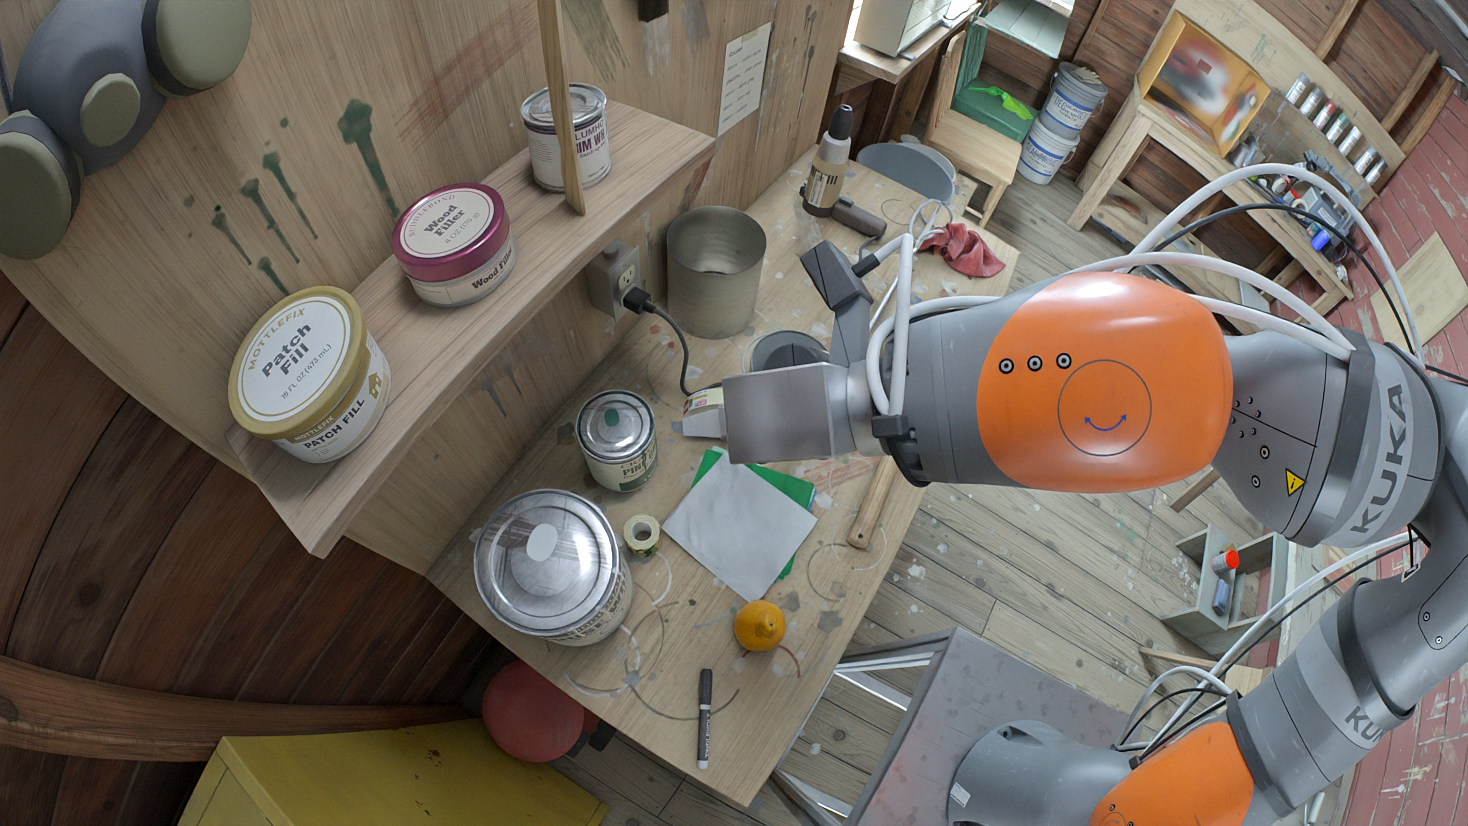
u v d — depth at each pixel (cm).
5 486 14.4
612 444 70.7
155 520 32.7
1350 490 15.8
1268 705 25.3
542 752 104.0
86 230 13.9
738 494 80.3
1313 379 18.0
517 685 109.7
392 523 58.3
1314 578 33.0
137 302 19.6
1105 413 22.2
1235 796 22.9
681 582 74.9
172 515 34.9
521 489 78.7
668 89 61.2
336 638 70.1
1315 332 17.8
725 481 81.0
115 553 28.1
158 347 22.5
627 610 71.4
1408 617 14.5
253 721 49.6
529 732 104.7
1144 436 21.4
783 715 67.5
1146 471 22.1
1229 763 25.2
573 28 41.7
